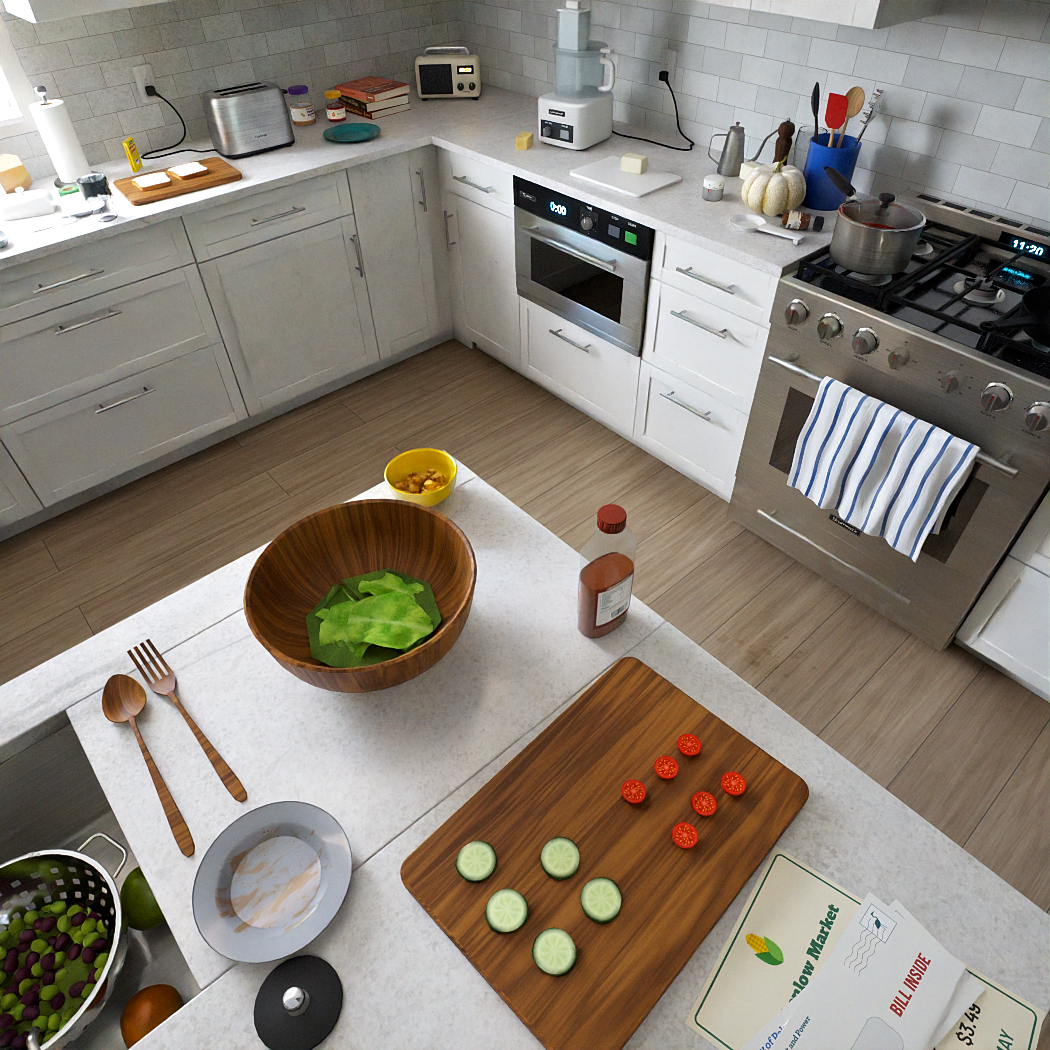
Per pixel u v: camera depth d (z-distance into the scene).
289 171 2.394
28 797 0.974
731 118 2.378
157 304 2.337
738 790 0.816
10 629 2.201
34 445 2.307
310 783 0.864
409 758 0.885
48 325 2.149
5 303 2.049
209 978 0.716
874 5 1.631
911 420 1.670
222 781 0.864
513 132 2.646
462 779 0.865
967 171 1.934
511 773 0.850
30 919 0.932
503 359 3.036
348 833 0.820
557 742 0.878
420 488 1.215
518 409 2.973
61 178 2.339
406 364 3.233
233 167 2.385
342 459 2.762
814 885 0.768
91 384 2.323
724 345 2.121
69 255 2.090
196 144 2.632
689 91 2.445
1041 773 1.812
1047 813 1.739
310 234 2.556
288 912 0.756
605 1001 0.683
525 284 2.655
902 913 0.744
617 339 2.424
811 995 0.692
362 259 2.750
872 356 1.728
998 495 1.665
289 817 0.820
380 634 0.958
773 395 2.024
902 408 1.746
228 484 2.670
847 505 1.914
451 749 0.893
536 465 2.716
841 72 2.053
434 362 3.240
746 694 0.941
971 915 0.744
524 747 0.894
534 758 0.863
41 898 0.960
